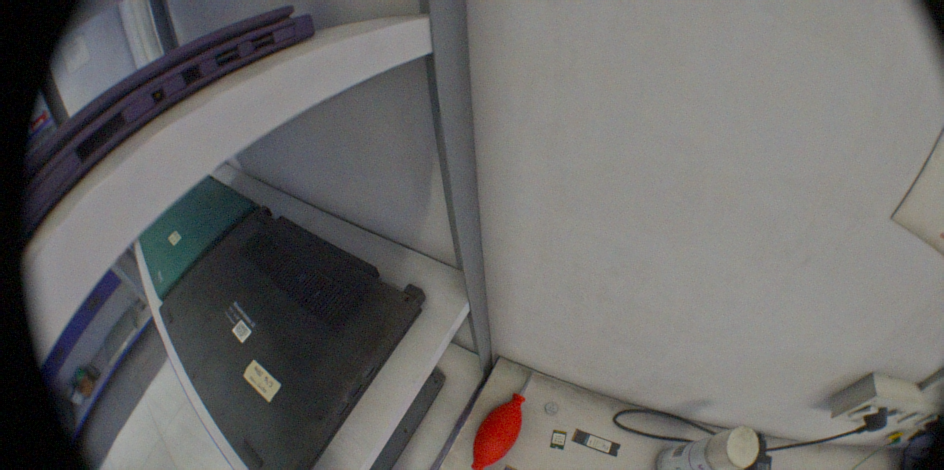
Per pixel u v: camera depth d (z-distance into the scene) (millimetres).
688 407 364
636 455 362
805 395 230
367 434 215
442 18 138
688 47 119
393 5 169
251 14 220
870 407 136
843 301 144
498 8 148
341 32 128
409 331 294
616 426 401
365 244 383
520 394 425
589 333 333
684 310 241
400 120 242
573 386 457
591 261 254
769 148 127
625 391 404
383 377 257
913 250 84
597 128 175
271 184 500
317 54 87
